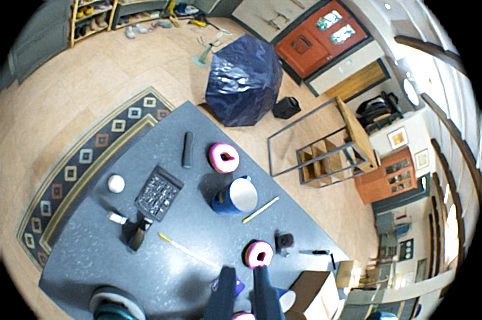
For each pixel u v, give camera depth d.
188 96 1.558
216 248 0.444
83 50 0.951
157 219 0.381
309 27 2.631
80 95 0.913
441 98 0.742
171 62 1.583
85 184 0.819
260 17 2.824
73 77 0.872
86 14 0.618
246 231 0.517
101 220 0.300
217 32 2.399
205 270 0.400
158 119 1.300
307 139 2.584
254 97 1.460
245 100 1.459
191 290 0.354
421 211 2.853
